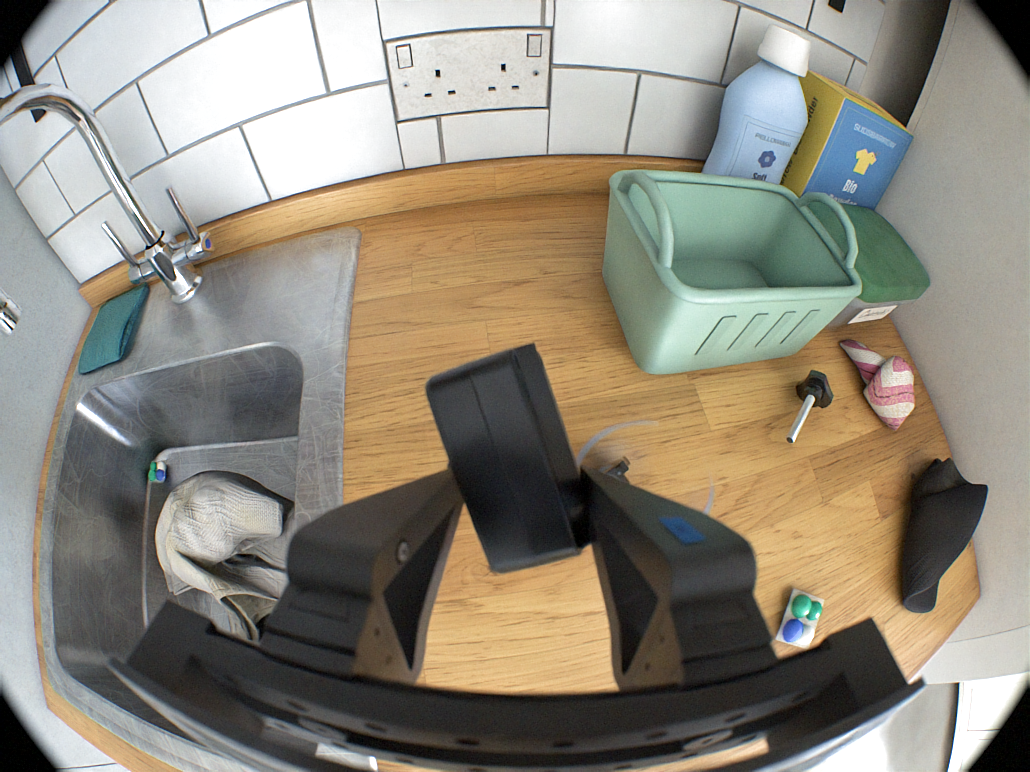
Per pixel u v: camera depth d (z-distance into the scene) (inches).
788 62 8.35
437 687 2.08
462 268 14.40
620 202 10.43
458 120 13.36
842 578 8.53
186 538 11.79
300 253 15.03
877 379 10.64
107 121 7.46
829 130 9.98
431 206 16.35
